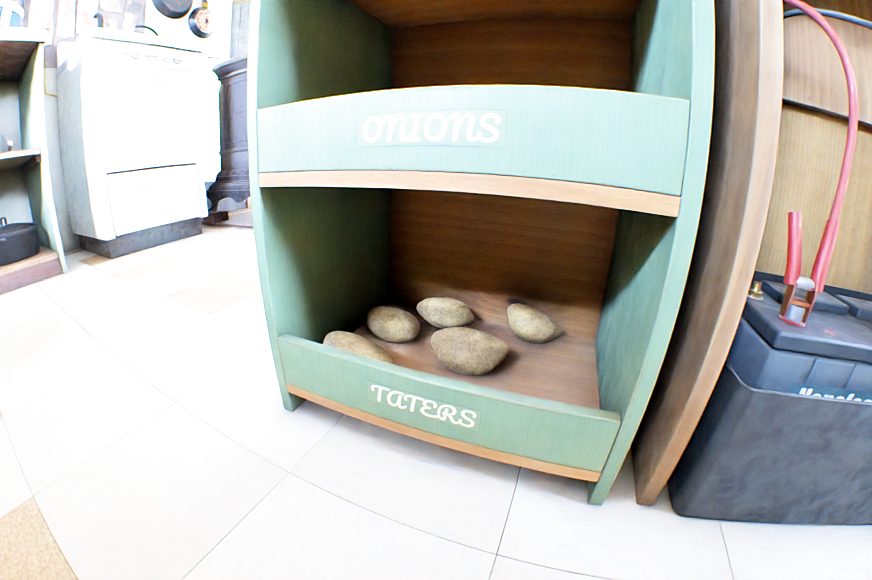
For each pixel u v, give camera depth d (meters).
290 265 0.387
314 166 0.290
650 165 0.196
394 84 0.517
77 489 0.235
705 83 0.164
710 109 0.168
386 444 0.381
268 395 0.449
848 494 0.179
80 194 1.049
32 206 0.962
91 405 0.359
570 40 0.403
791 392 0.210
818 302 0.241
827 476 0.187
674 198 0.196
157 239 1.274
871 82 0.233
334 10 0.355
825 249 0.194
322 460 0.350
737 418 0.217
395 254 0.615
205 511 0.261
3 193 0.870
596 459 0.276
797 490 0.203
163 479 0.283
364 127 0.261
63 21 0.883
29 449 0.254
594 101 0.197
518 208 0.511
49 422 0.305
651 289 0.247
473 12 0.411
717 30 0.205
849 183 0.305
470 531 0.275
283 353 0.385
